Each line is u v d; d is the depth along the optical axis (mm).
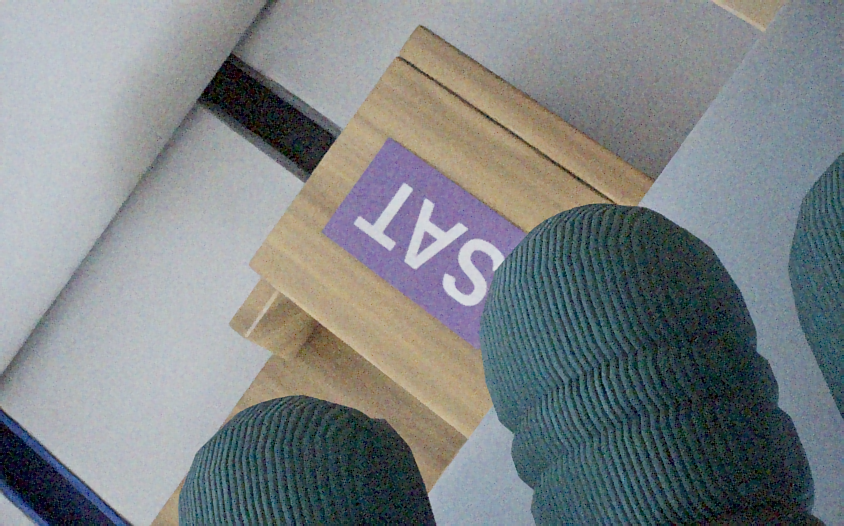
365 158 506
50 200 555
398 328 491
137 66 552
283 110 586
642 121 526
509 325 125
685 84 525
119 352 568
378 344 492
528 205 486
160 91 562
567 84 537
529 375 124
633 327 122
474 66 501
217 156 572
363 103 510
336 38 567
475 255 488
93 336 573
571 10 542
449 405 481
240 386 551
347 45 565
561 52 540
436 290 489
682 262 124
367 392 522
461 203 493
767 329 166
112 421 563
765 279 168
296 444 126
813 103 174
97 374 569
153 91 561
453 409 480
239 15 568
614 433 121
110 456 561
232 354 555
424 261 492
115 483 558
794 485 122
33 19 520
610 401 121
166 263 570
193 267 566
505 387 126
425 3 559
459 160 496
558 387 123
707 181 180
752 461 120
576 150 485
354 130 509
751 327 127
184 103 571
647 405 121
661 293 123
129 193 574
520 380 124
